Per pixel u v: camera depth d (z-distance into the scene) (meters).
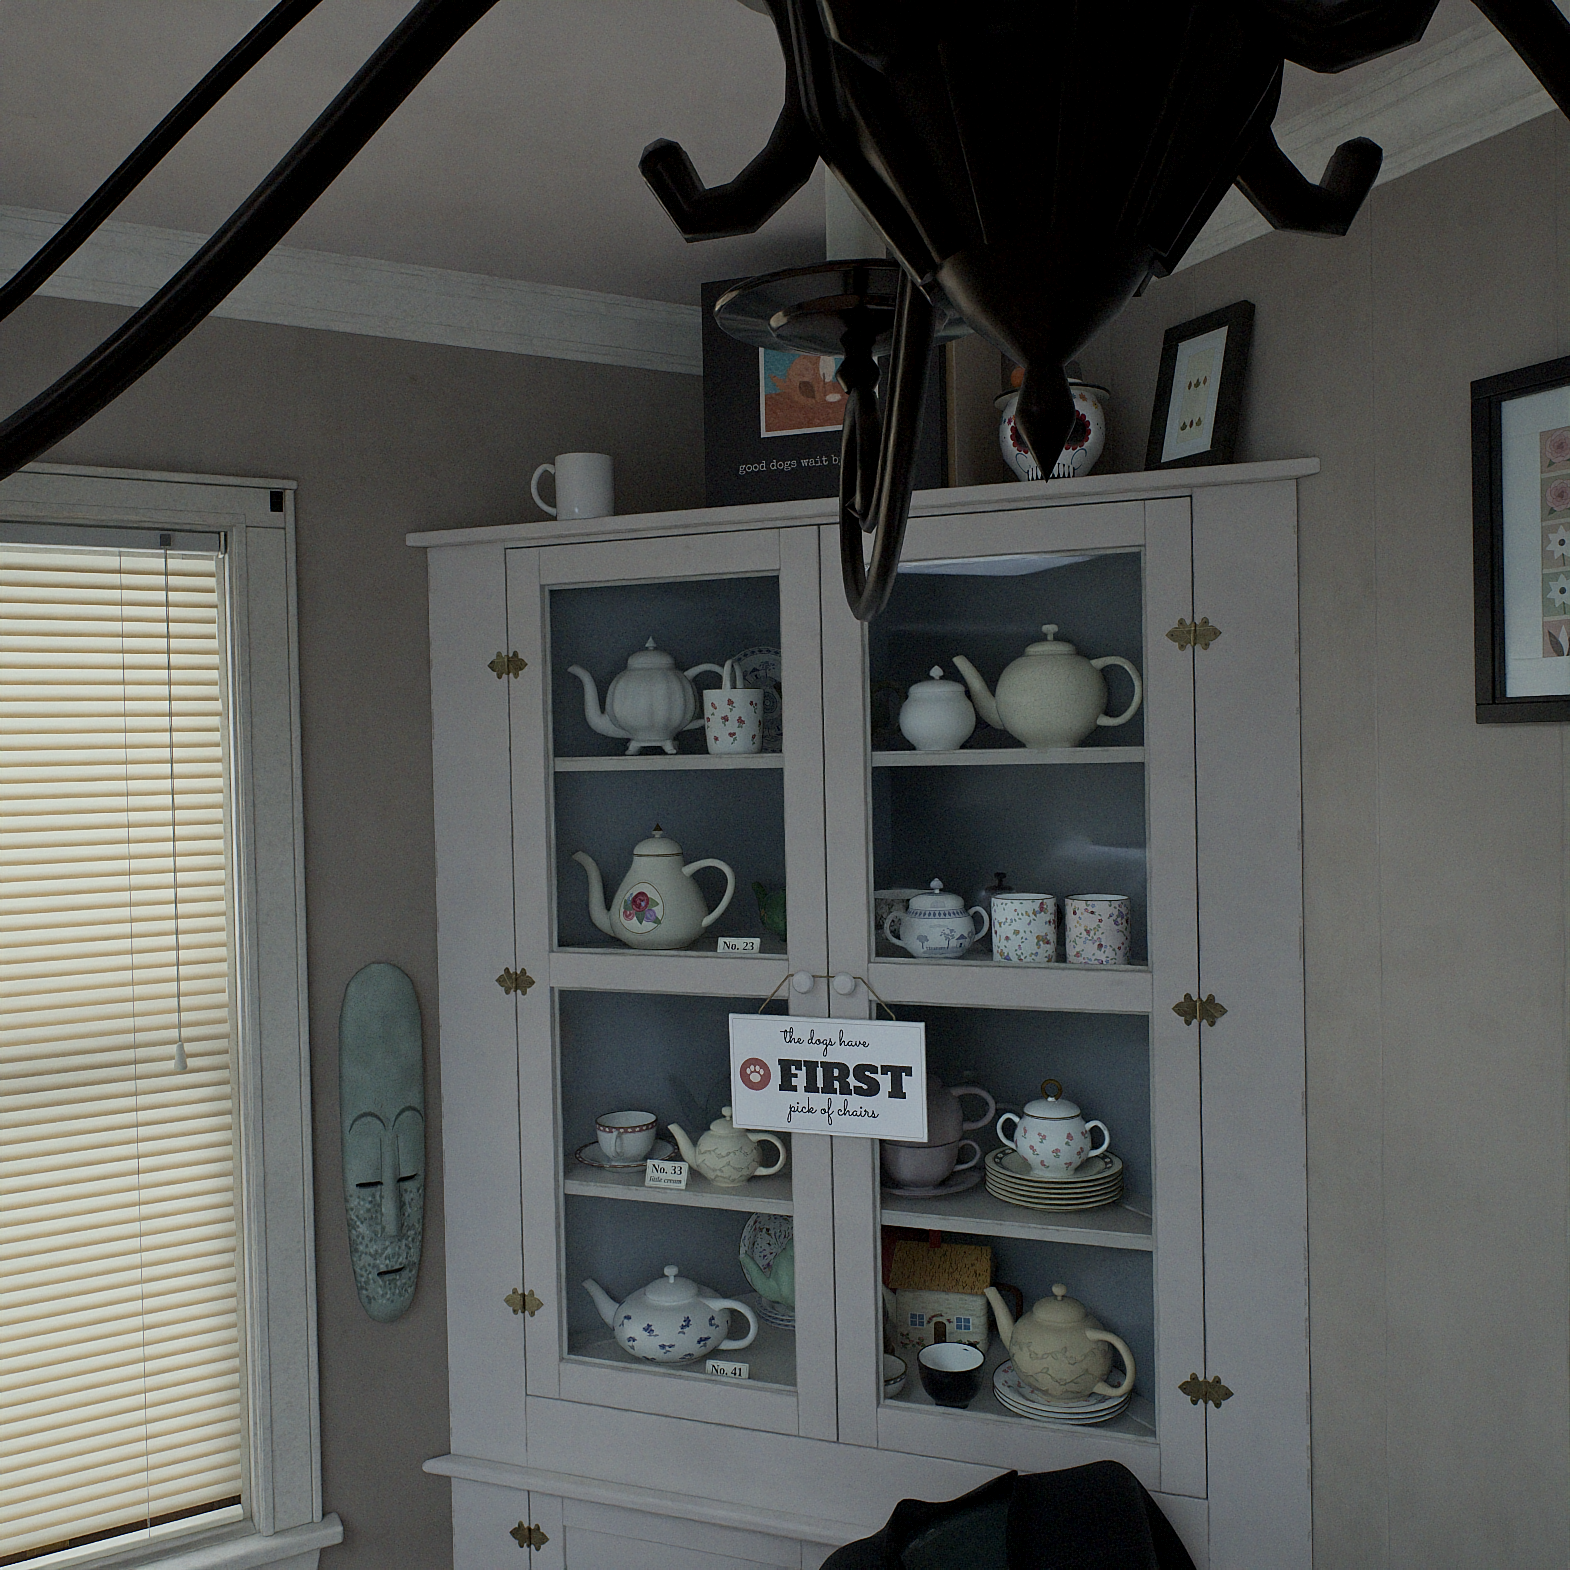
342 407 1.885
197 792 1.813
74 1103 1.746
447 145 1.512
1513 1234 1.355
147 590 1.783
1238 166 0.210
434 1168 1.951
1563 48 0.246
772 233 1.792
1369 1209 1.502
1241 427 1.631
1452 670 1.397
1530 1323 1.342
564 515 1.863
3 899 1.713
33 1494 1.727
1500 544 1.325
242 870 1.813
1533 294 1.311
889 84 0.194
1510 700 1.317
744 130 1.491
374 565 1.907
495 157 1.545
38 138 1.474
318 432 1.870
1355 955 1.509
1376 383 1.466
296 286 1.836
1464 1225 1.402
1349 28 0.169
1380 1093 1.486
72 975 1.744
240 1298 1.867
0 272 1.680
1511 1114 1.353
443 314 1.936
